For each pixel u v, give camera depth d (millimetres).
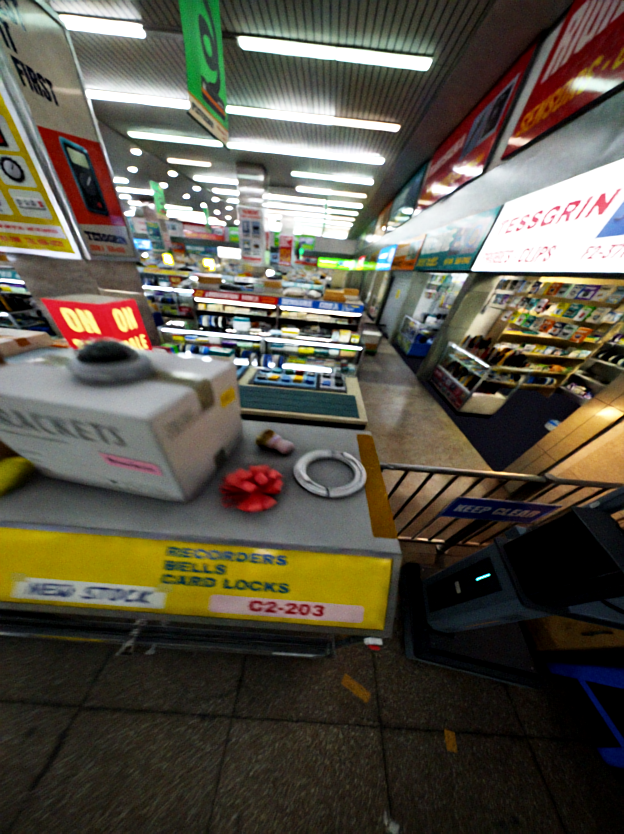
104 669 1104
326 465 636
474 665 1080
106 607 433
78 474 487
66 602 432
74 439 391
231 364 521
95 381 378
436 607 1120
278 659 1181
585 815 897
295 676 1137
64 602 432
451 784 928
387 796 896
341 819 850
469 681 1173
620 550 577
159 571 439
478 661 1071
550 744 1031
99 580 436
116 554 439
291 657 1191
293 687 1107
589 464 1689
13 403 351
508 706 1114
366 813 864
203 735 975
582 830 872
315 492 544
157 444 363
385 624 441
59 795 844
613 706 1143
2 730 945
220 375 481
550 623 1216
